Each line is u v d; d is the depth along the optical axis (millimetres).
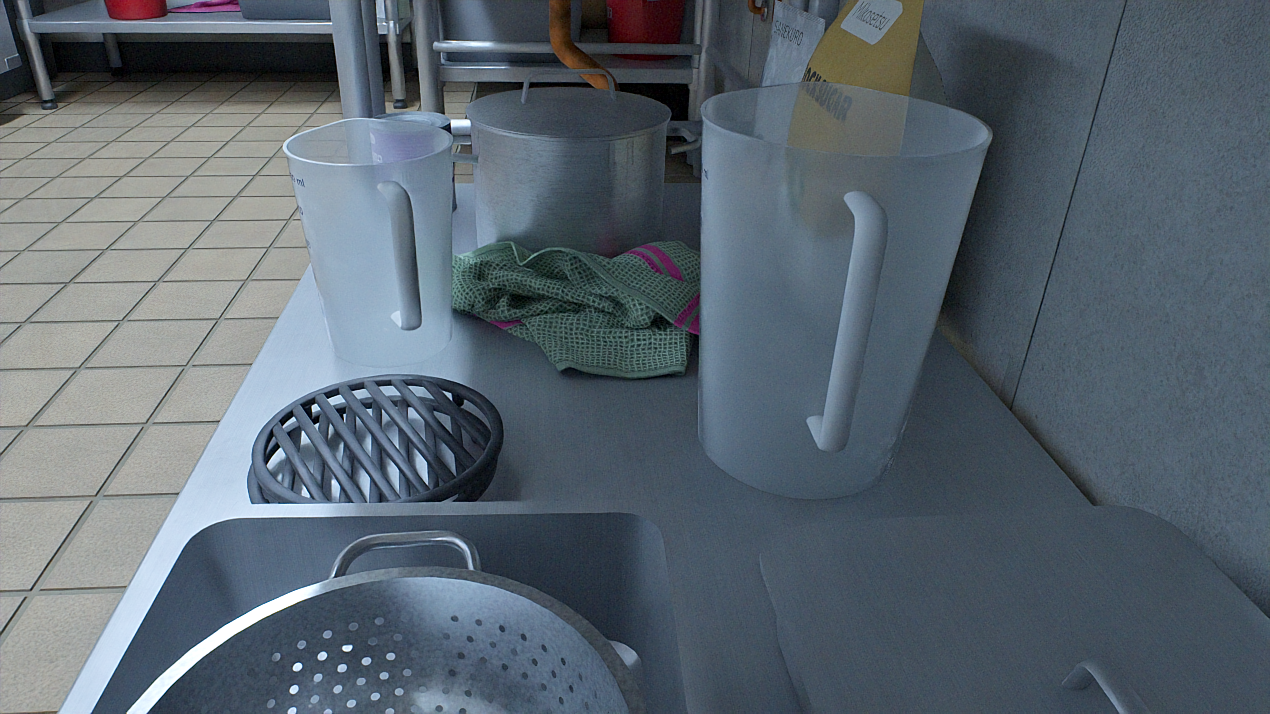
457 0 1990
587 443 693
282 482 609
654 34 2119
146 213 1787
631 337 822
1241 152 549
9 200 1832
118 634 378
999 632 440
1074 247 730
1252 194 541
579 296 852
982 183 882
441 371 785
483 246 966
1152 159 632
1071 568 484
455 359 805
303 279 950
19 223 1722
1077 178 723
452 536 439
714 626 527
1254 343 542
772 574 473
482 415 724
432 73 1924
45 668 768
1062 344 750
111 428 1102
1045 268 770
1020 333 814
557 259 860
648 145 915
